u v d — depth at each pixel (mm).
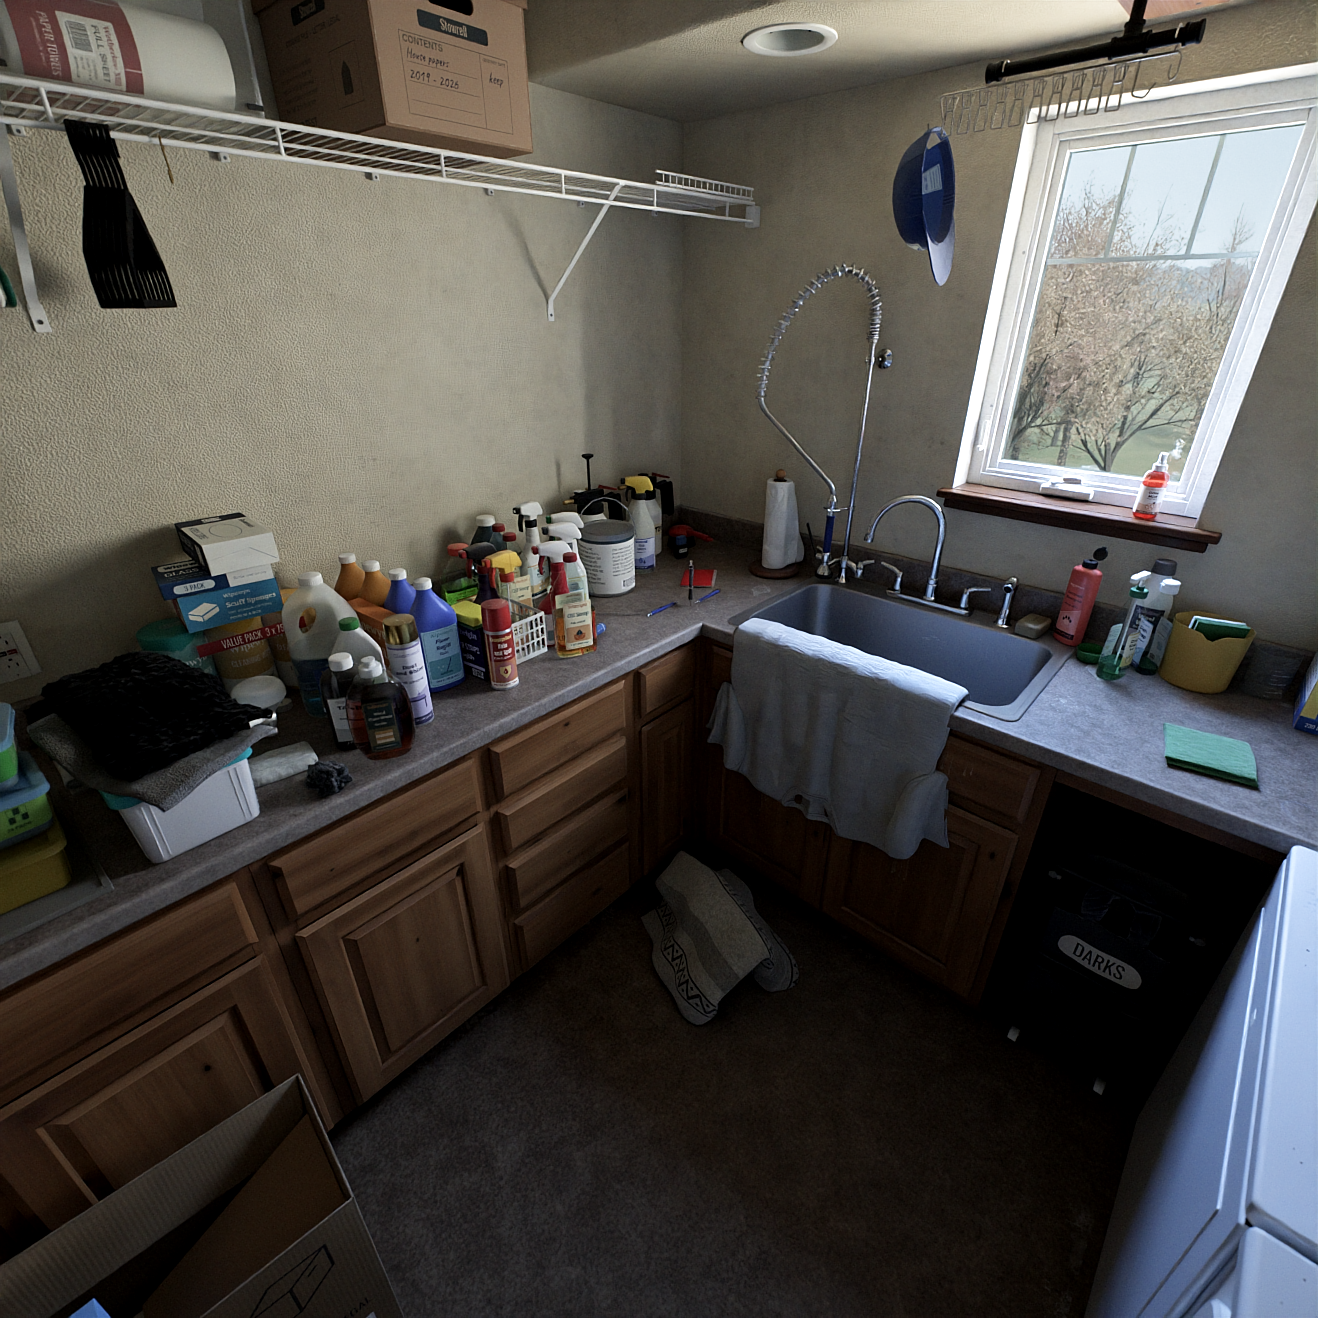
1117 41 1144
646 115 1976
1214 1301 663
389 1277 1333
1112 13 1297
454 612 1515
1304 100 1320
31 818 983
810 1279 1330
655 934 2037
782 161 1923
